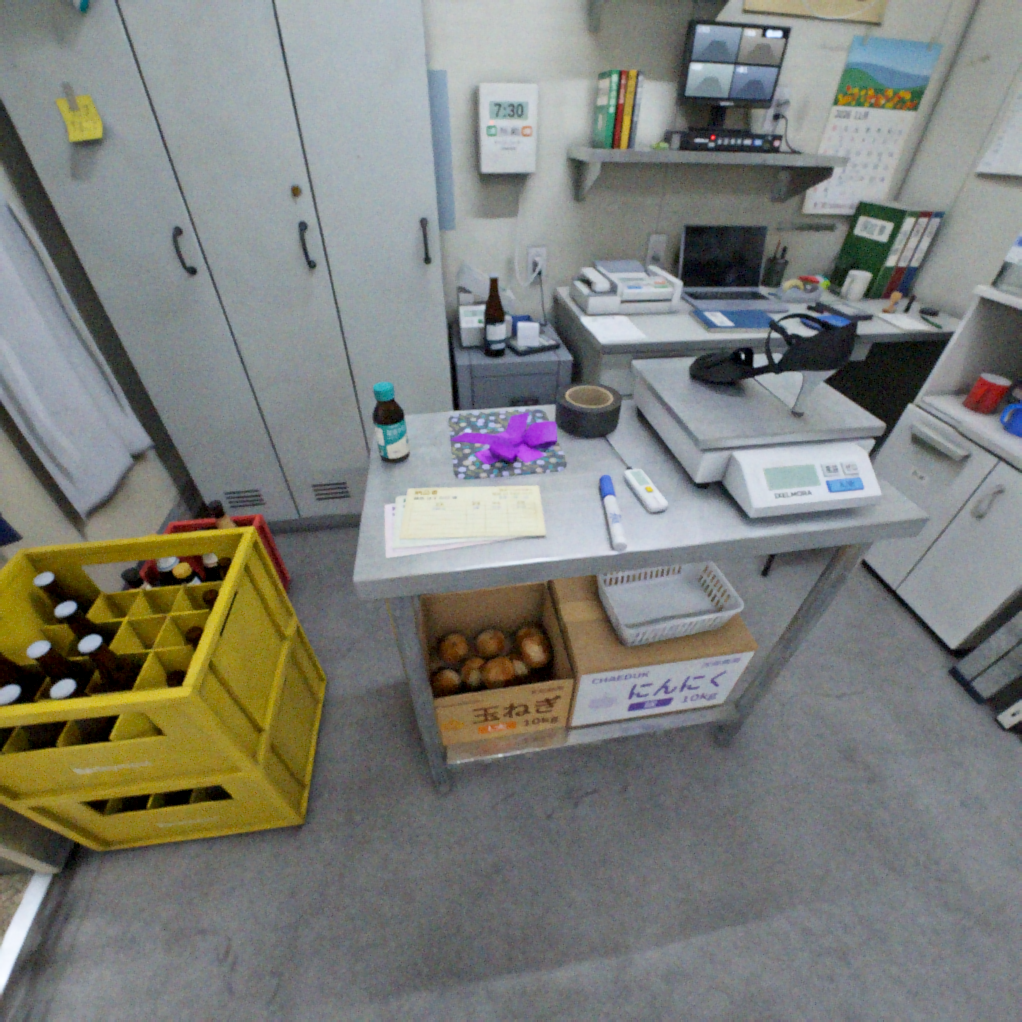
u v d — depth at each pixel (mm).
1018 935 868
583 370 1585
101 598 941
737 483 638
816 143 1632
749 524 626
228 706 775
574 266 1789
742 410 691
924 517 641
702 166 1631
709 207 1722
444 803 1068
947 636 1354
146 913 898
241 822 997
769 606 1513
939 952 855
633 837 1016
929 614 1406
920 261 1688
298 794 1036
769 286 1848
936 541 1366
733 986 828
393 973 842
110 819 900
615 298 1512
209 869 959
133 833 959
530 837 1016
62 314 1064
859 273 1734
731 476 650
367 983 830
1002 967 833
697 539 603
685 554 607
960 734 1184
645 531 614
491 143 1418
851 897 927
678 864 977
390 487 684
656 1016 799
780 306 1606
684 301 1685
